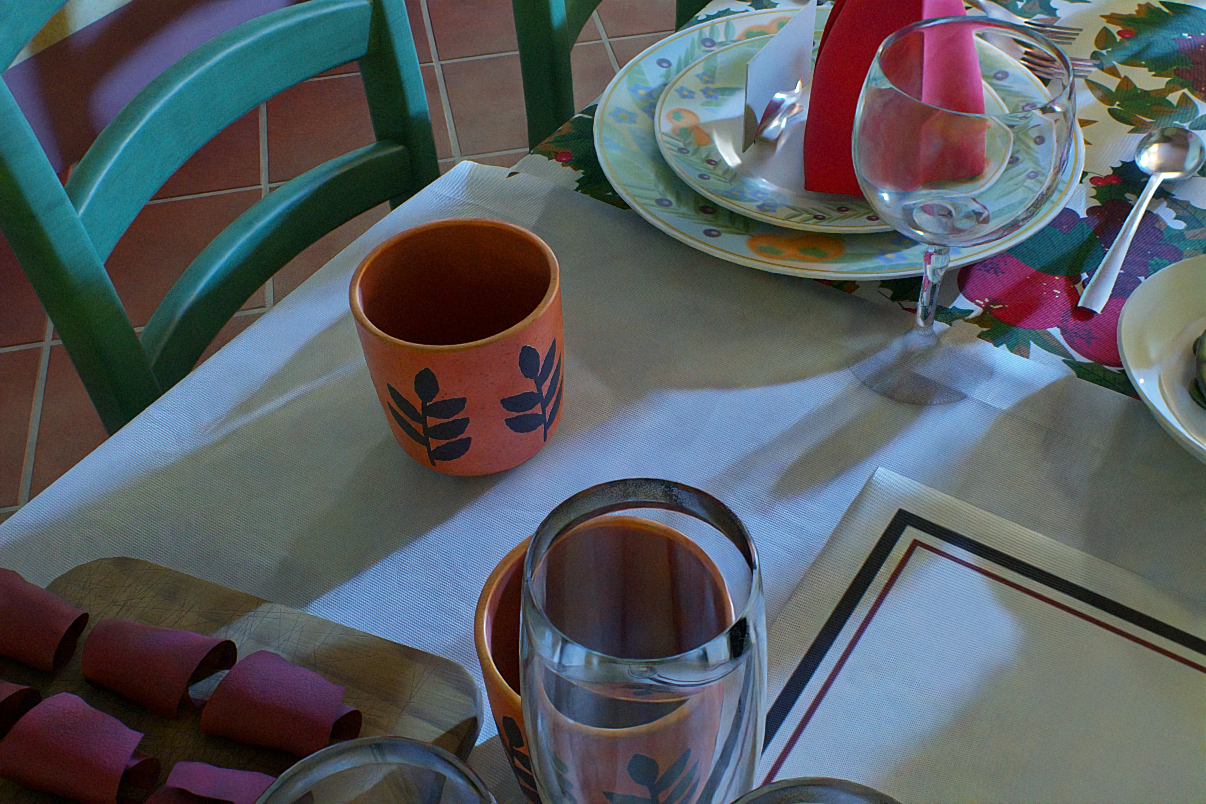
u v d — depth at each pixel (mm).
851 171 674
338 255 684
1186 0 851
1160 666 491
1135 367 579
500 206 709
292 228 980
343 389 615
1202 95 770
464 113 2181
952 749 470
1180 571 522
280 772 455
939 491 557
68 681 484
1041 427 581
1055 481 558
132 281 1890
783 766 467
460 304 593
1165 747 468
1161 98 769
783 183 699
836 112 678
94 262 791
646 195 683
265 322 648
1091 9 846
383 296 563
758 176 704
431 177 1072
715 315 641
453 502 562
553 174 732
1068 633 503
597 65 2277
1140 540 534
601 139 718
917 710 481
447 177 737
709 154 709
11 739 447
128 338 829
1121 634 502
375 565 539
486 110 2185
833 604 516
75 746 443
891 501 553
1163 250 669
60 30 2000
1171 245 671
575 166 737
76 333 809
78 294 787
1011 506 549
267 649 492
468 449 546
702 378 611
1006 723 477
